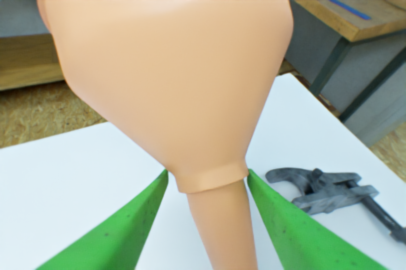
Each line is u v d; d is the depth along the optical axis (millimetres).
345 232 341
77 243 65
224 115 105
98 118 1428
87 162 389
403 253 330
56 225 327
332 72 781
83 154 398
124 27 80
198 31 83
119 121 115
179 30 81
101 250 62
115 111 109
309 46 1382
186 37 83
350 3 712
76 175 374
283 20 103
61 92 1550
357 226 348
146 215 95
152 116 102
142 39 82
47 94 1532
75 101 1506
